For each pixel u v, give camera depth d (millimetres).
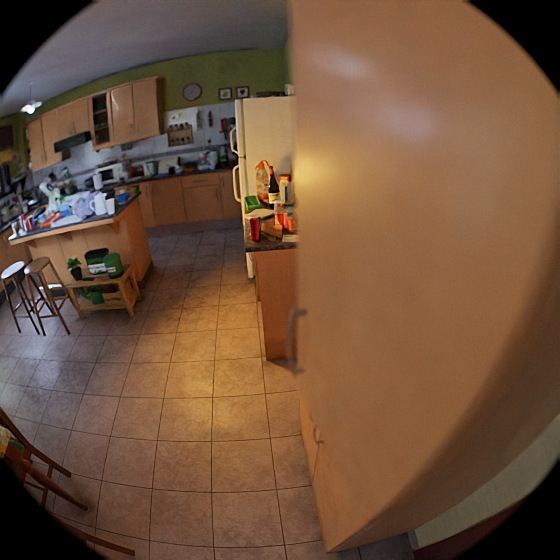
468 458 261
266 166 2327
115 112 3221
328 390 501
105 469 1208
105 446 1347
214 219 3979
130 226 2588
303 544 934
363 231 307
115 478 1172
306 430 1247
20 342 2050
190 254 3483
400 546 844
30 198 3488
